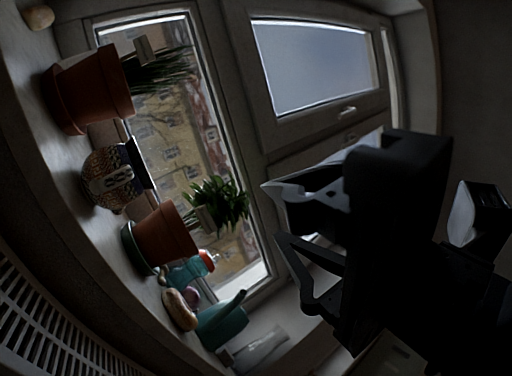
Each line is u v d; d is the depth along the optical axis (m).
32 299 0.131
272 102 0.546
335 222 0.073
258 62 0.492
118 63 0.202
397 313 0.066
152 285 0.320
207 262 0.458
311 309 0.122
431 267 0.071
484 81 0.800
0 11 0.091
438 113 1.053
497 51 0.663
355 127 0.800
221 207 0.389
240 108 0.520
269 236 0.680
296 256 0.155
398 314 0.065
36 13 0.141
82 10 0.259
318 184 0.120
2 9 0.094
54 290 0.177
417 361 1.319
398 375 1.287
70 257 0.187
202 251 0.478
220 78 0.471
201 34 0.419
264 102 0.531
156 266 0.321
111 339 0.229
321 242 0.831
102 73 0.199
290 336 0.584
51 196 0.147
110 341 0.228
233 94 0.500
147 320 0.230
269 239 0.683
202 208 0.330
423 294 0.062
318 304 0.120
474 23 0.692
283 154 0.635
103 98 0.214
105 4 0.280
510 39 0.580
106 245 0.215
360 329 0.065
